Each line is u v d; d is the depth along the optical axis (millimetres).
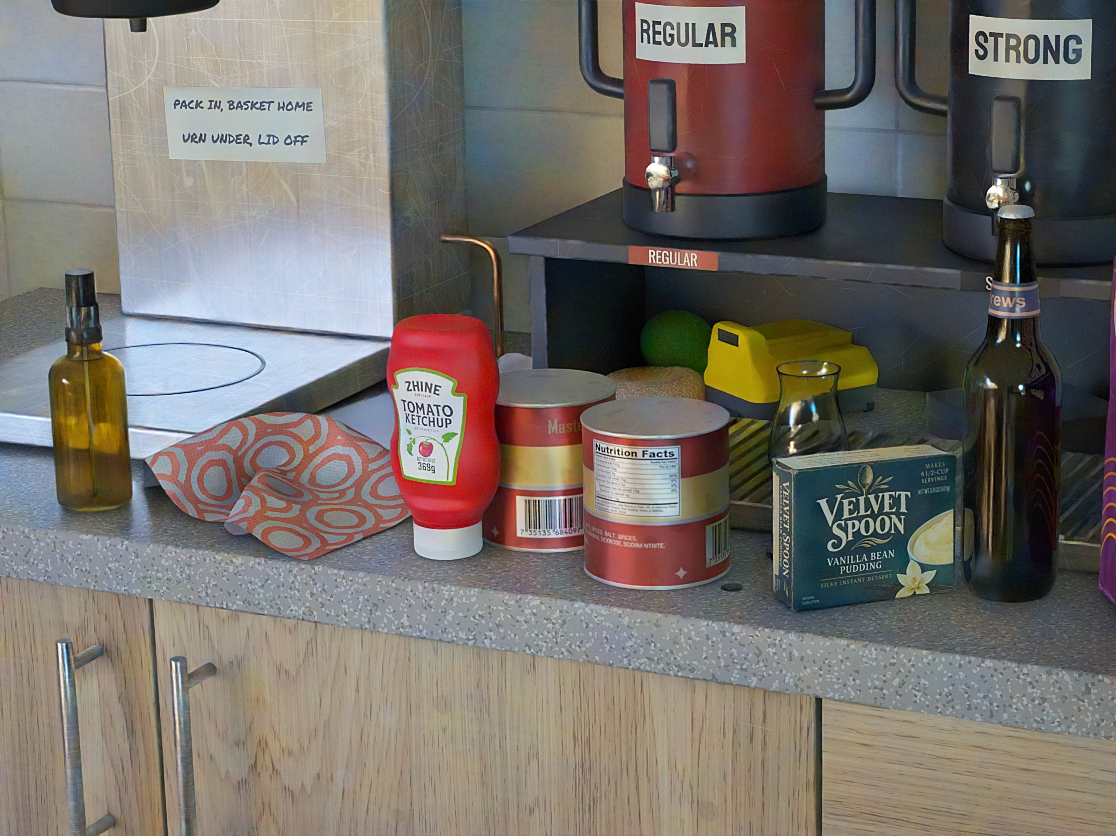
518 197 2418
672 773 1805
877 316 2219
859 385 2150
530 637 1779
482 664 1849
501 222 2432
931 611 1726
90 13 2097
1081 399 2073
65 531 1925
